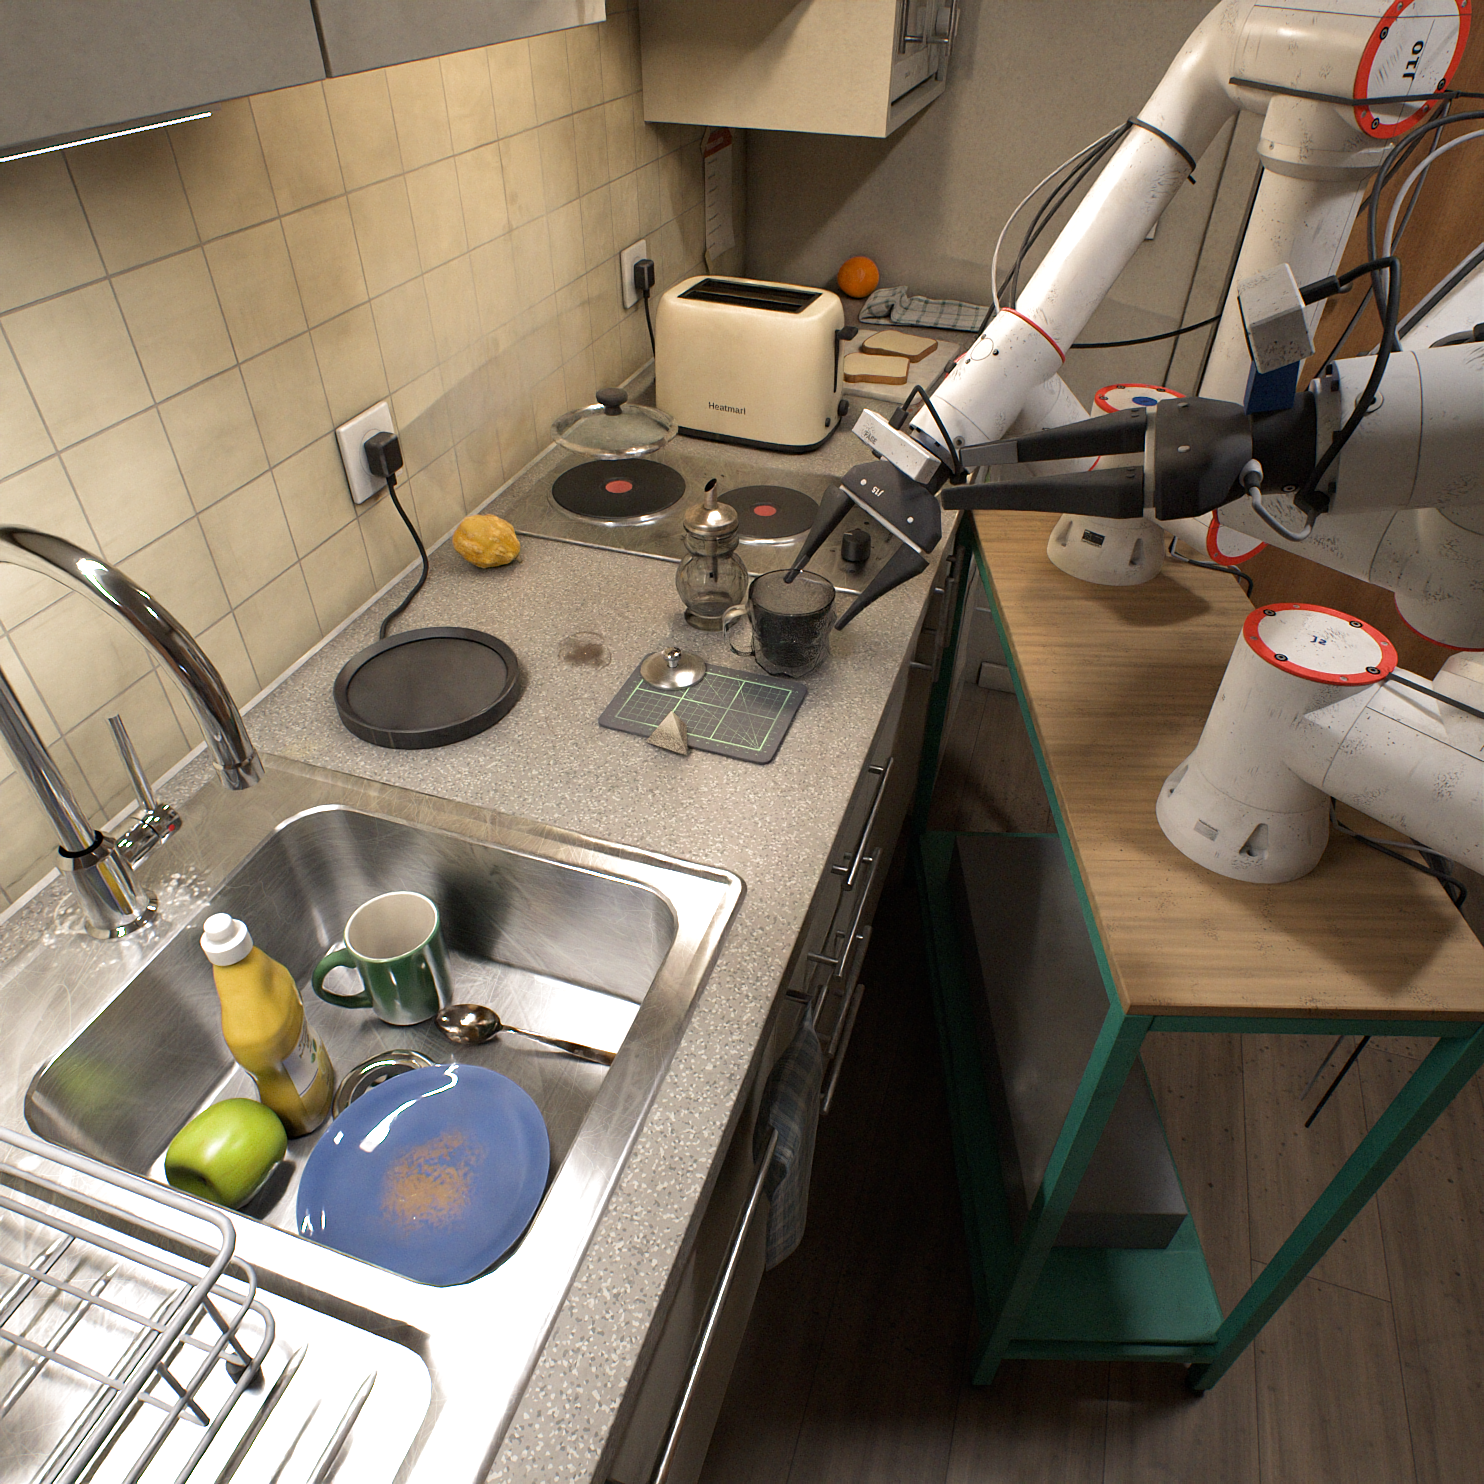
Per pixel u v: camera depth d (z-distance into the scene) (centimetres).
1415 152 168.5
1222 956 85.2
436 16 62.2
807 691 105.0
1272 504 62.8
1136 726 108.7
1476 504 51.8
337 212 99.2
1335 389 51.0
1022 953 161.9
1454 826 75.9
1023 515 145.4
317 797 91.7
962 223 196.3
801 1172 84.5
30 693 79.0
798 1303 145.1
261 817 89.6
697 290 146.4
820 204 202.3
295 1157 81.6
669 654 104.5
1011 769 234.2
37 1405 55.4
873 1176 159.6
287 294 95.3
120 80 44.0
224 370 90.2
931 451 99.3
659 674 105.0
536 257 135.3
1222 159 177.3
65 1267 60.9
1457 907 93.7
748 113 151.3
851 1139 164.3
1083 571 131.3
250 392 93.6
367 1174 79.9
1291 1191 158.4
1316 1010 81.7
